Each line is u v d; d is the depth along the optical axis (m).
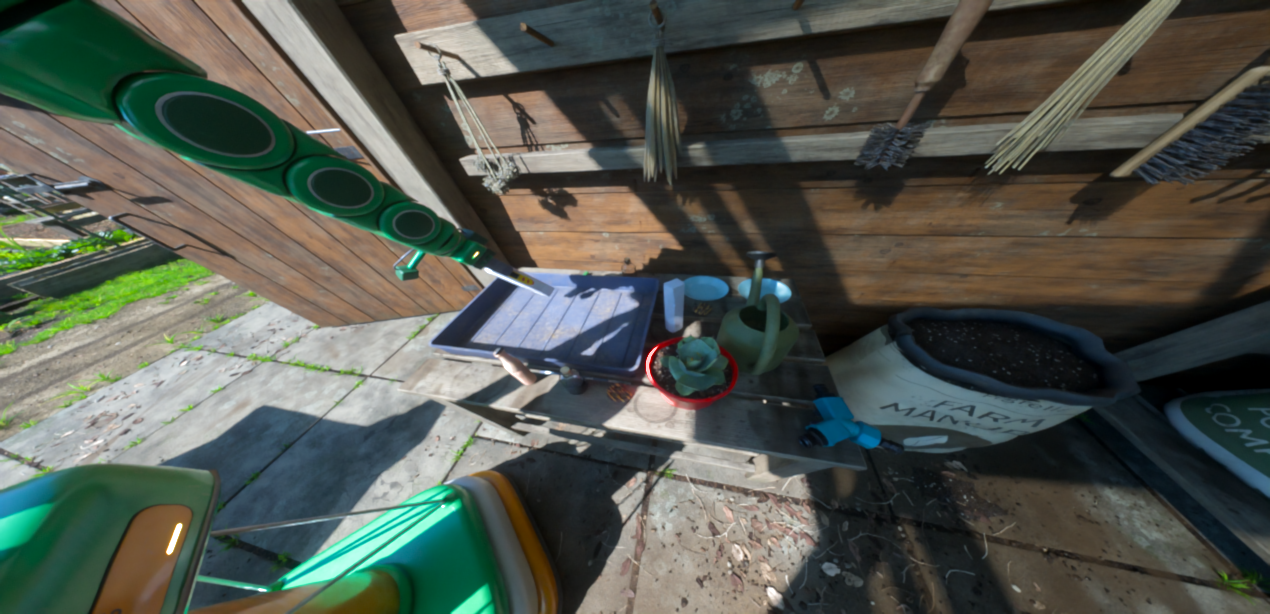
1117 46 0.313
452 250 0.445
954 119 0.444
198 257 1.085
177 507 0.286
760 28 0.385
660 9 0.359
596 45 0.431
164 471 0.302
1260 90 0.328
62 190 0.851
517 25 0.429
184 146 0.208
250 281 1.205
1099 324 0.720
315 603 0.397
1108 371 0.500
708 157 0.517
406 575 0.530
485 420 0.777
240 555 0.764
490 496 0.697
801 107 0.465
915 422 0.648
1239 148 0.344
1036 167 0.473
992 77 0.398
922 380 0.573
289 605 0.375
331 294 1.321
